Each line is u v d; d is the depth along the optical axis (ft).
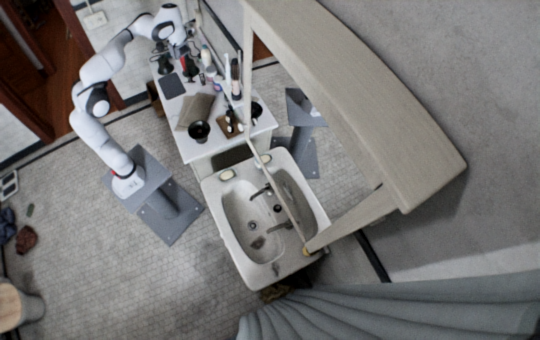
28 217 6.354
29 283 5.493
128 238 6.480
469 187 1.259
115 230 6.536
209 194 4.329
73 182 7.028
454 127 1.226
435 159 1.163
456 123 1.203
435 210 1.594
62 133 7.782
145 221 6.695
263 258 4.320
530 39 0.650
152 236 6.573
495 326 0.691
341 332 1.606
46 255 5.947
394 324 1.265
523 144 0.861
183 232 6.699
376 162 1.140
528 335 0.513
